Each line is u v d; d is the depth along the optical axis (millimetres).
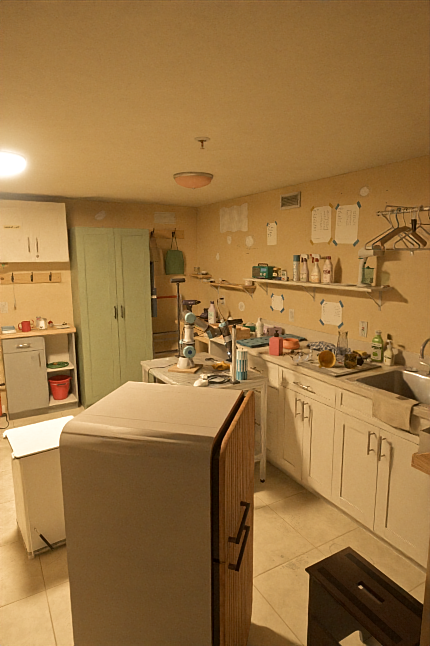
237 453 1342
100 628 1373
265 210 3856
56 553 2264
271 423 3041
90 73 1322
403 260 2641
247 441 1528
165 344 5108
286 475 3049
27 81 1380
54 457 2217
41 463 2181
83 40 1118
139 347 4493
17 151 2310
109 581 1331
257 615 1869
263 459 2924
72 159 2511
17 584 2052
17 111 1668
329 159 2547
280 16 1010
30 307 4271
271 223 3791
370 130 1951
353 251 2989
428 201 2461
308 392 2652
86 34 1088
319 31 1079
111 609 1348
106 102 1574
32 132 1954
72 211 4343
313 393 2612
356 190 2917
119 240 4207
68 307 4462
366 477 2291
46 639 1758
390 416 2070
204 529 1209
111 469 1257
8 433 2363
